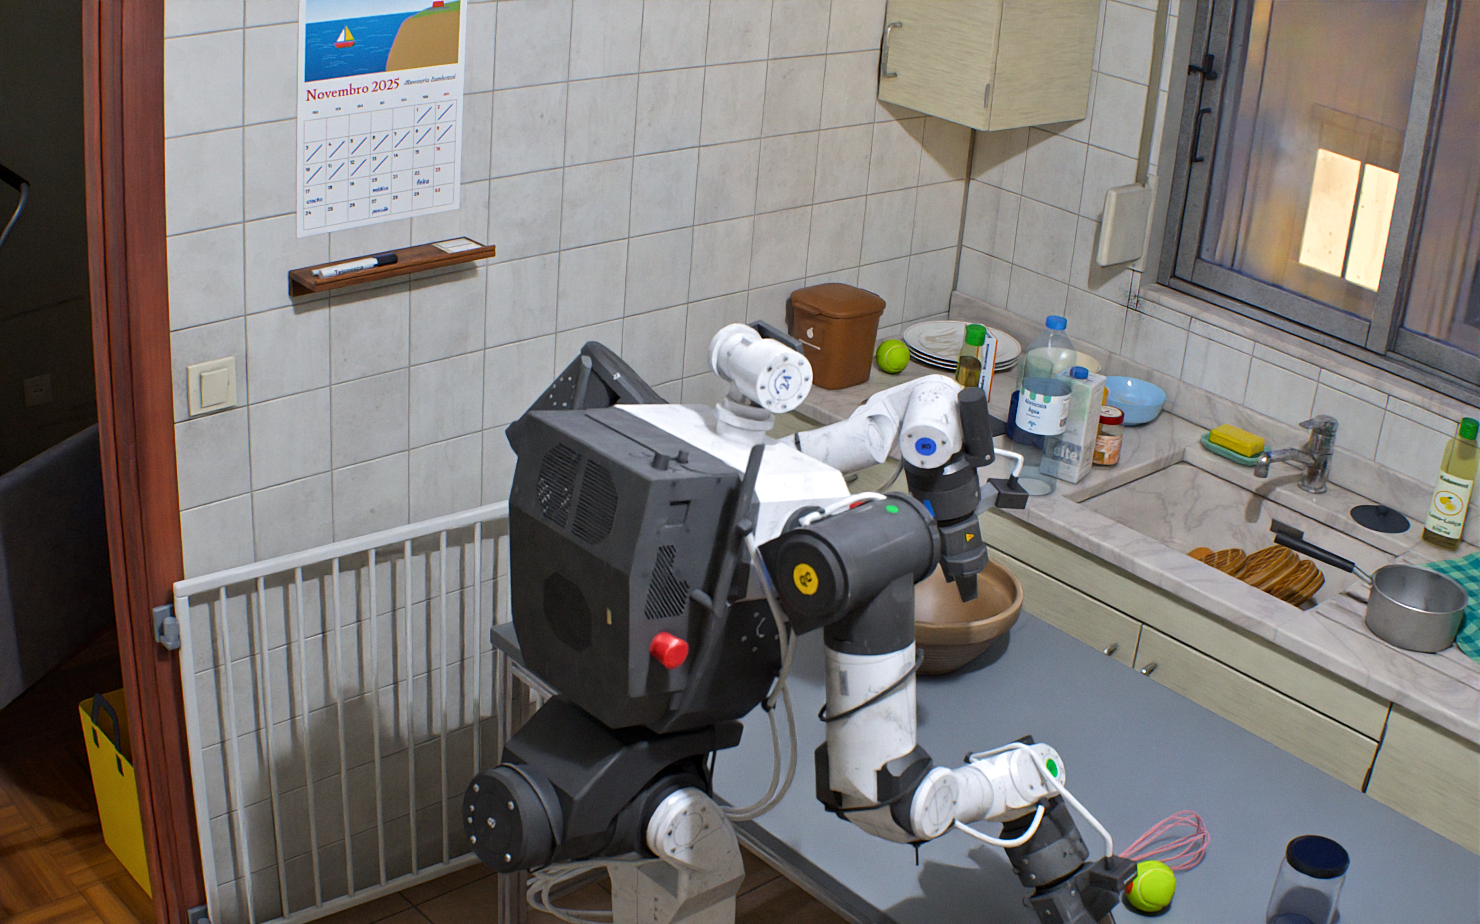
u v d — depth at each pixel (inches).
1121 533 113.43
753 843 92.29
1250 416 127.80
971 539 85.88
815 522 68.87
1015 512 116.97
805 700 102.12
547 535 70.00
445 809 125.09
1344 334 123.89
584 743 73.00
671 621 69.08
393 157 105.57
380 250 107.63
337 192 103.77
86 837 129.14
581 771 72.09
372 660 115.96
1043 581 117.41
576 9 110.69
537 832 70.92
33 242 171.77
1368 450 121.48
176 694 108.71
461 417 117.09
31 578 124.58
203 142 96.25
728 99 122.60
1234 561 115.60
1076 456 119.16
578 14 110.95
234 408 104.57
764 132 126.18
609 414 72.42
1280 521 122.59
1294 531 121.78
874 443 85.03
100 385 100.51
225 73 95.49
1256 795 95.60
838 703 68.54
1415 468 118.78
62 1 163.60
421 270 106.12
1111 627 113.83
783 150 128.17
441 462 117.33
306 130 100.60
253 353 104.01
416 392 113.72
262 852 118.71
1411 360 120.49
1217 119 127.78
